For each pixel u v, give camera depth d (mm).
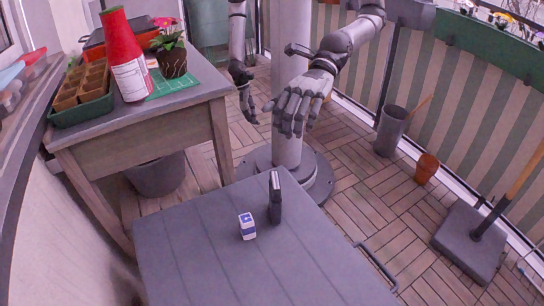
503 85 837
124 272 711
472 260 876
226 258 510
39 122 395
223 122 626
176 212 603
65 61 703
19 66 391
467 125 1086
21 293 219
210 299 438
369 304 416
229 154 696
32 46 635
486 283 787
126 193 786
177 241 539
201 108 583
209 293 448
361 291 439
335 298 433
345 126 1799
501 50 676
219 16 2338
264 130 1776
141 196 777
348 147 1618
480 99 974
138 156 569
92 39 744
